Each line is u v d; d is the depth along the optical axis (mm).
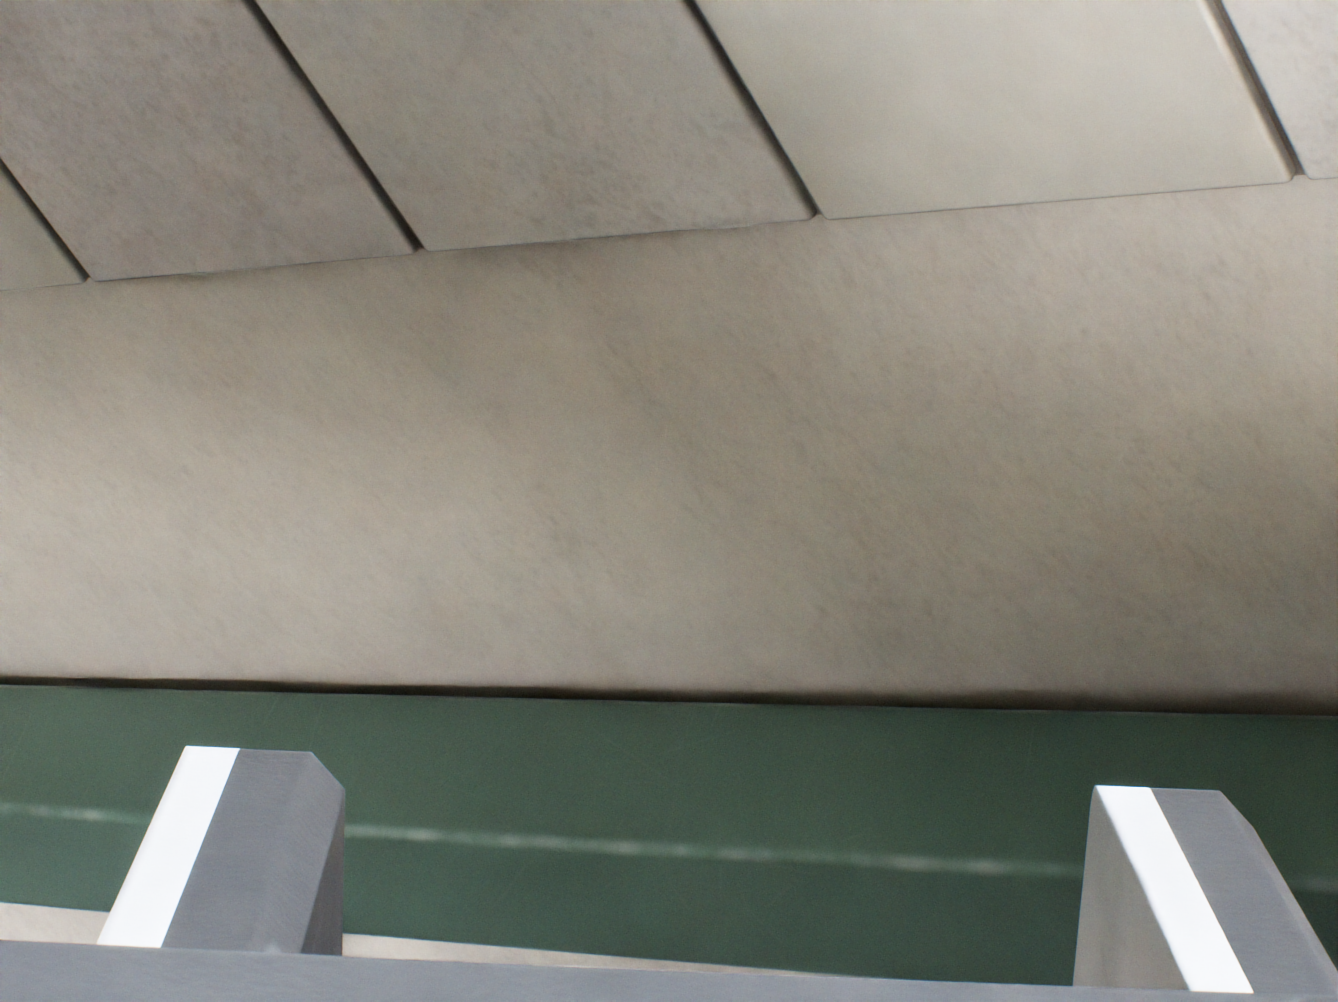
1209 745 699
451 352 741
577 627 802
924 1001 130
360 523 809
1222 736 700
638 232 671
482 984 129
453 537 796
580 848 774
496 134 667
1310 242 602
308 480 805
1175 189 596
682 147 646
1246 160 583
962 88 600
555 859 782
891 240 651
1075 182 606
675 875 763
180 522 845
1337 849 662
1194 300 627
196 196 725
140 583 877
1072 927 708
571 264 699
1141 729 712
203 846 176
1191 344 636
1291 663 695
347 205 705
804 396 699
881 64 605
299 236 720
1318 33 555
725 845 749
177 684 910
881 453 702
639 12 623
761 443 717
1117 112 588
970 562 716
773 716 772
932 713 747
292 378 775
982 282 648
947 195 623
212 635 881
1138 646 713
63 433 838
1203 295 624
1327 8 550
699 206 656
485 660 831
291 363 771
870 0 594
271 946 164
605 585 783
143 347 793
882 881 727
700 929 777
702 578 764
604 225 673
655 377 716
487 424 755
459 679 843
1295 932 170
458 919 826
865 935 747
